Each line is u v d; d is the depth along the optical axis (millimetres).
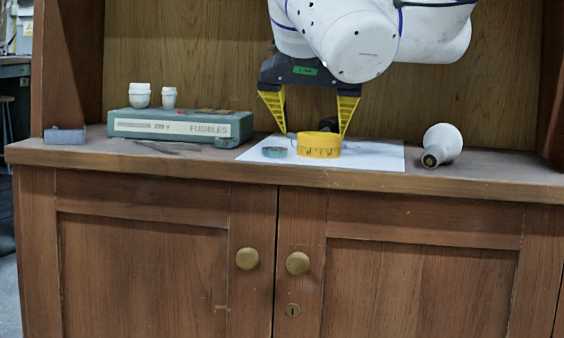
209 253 1040
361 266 1003
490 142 1248
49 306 1098
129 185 1036
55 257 1080
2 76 4684
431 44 915
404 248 987
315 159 1015
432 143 991
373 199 976
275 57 1095
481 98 1238
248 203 1008
